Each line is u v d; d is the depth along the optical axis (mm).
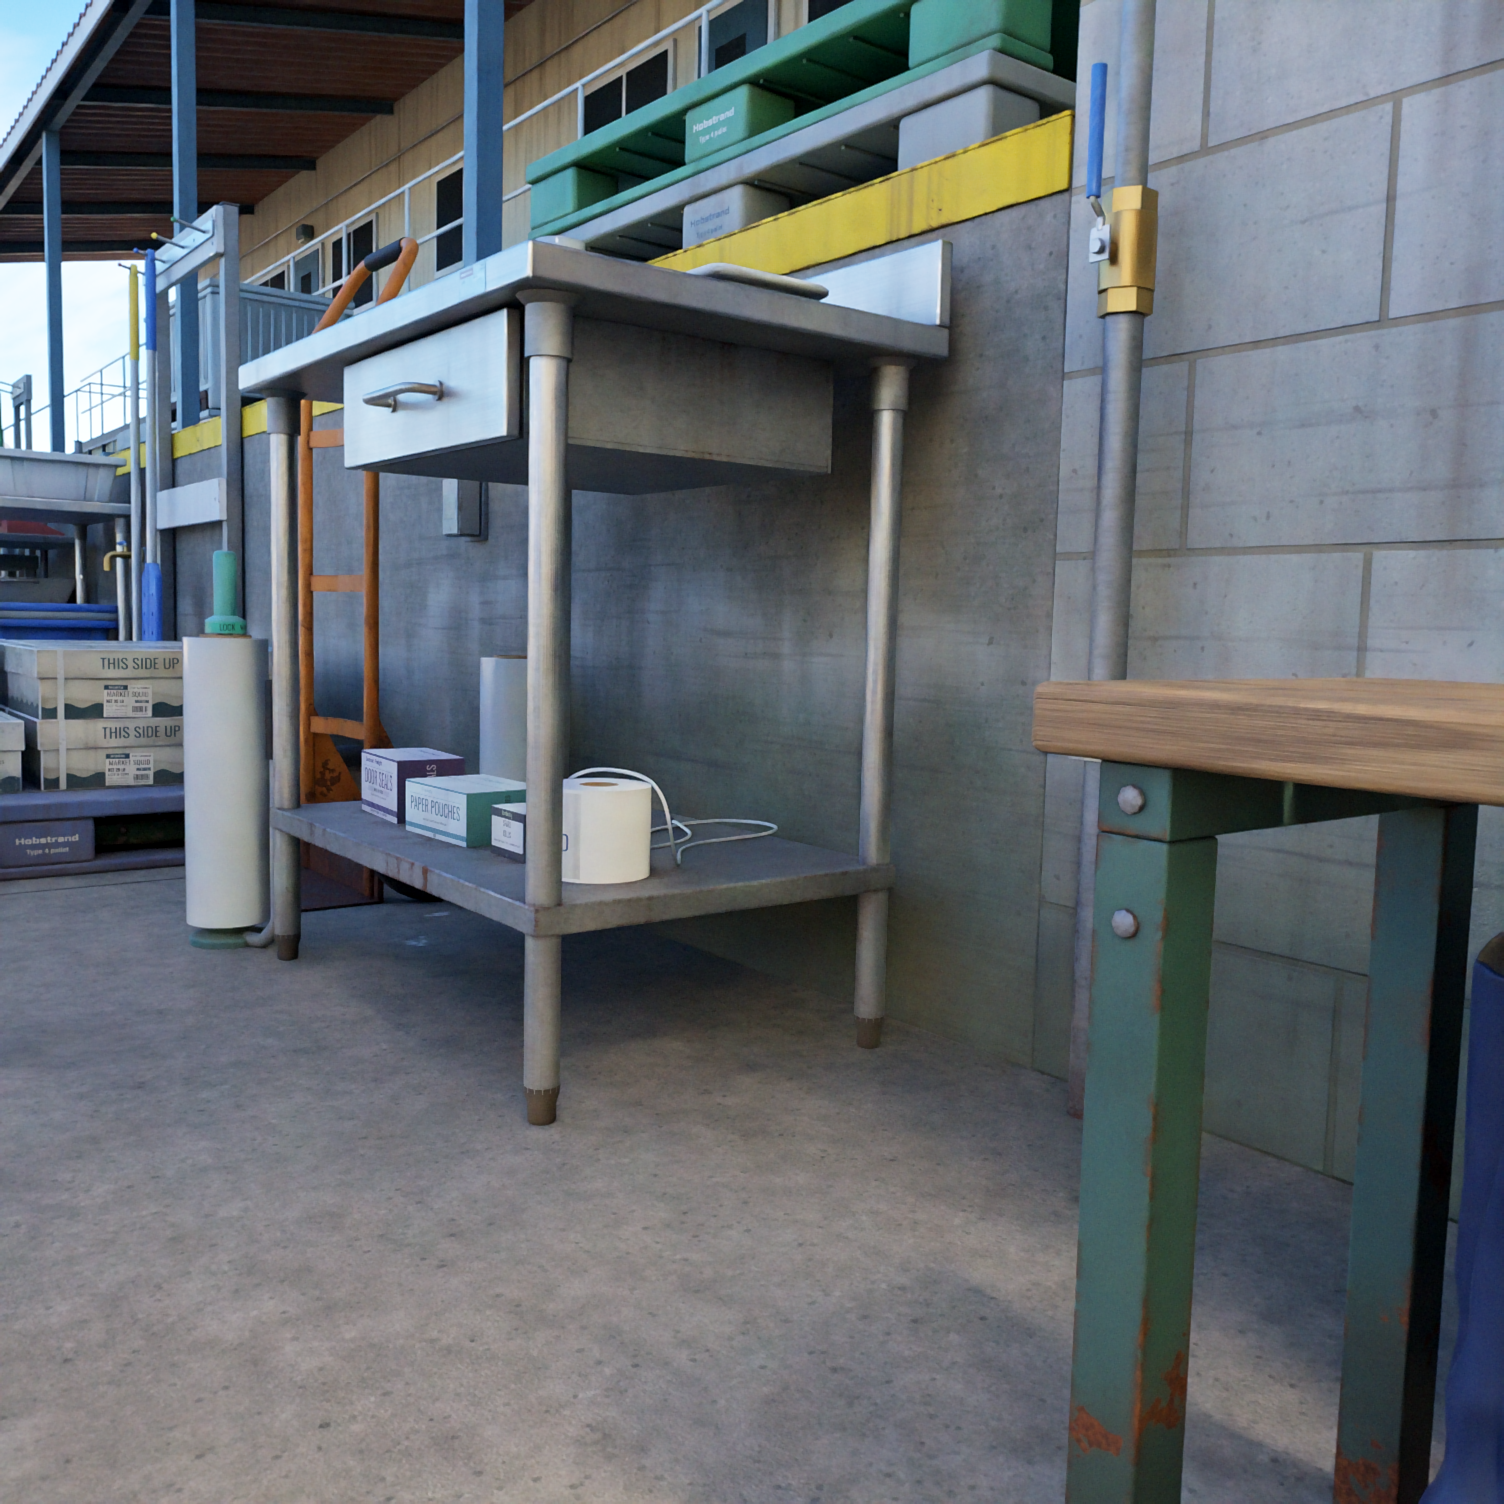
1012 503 1600
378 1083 1510
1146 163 1368
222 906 2076
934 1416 901
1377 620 1253
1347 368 1267
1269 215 1324
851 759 1846
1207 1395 933
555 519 1338
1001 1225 1191
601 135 2401
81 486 4663
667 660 2198
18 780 2685
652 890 1466
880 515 1613
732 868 1608
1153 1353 547
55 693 2708
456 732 2844
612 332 1439
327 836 1830
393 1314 1014
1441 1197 692
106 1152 1301
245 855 2086
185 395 10519
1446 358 1194
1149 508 1448
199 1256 1097
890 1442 871
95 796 2657
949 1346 989
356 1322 1001
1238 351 1357
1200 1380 952
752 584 2009
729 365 1535
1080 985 1444
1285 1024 1342
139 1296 1031
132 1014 1742
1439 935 666
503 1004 1828
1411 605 1227
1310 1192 1278
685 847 1729
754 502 1998
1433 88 1195
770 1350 977
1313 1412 916
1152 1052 531
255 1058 1583
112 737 2780
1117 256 1363
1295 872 1328
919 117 1791
